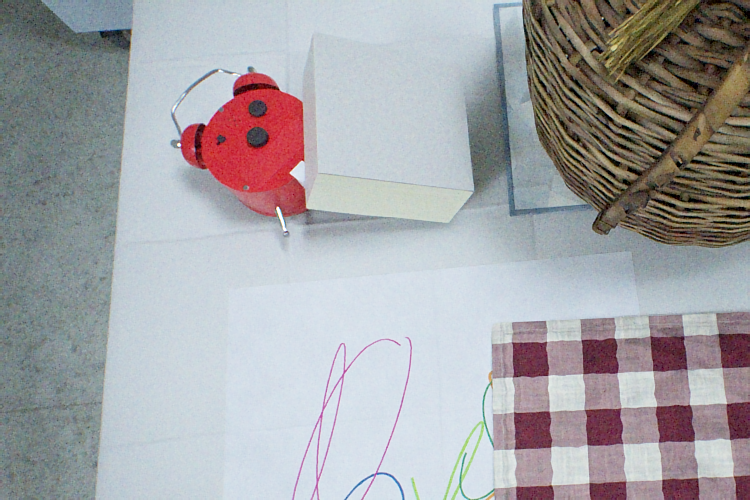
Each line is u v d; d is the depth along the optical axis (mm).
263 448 435
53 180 1371
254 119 442
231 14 522
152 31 514
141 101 498
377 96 413
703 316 462
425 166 415
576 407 443
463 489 431
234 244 472
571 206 481
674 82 301
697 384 449
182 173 484
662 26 267
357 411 442
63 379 1263
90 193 1365
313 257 471
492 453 437
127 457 429
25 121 1405
